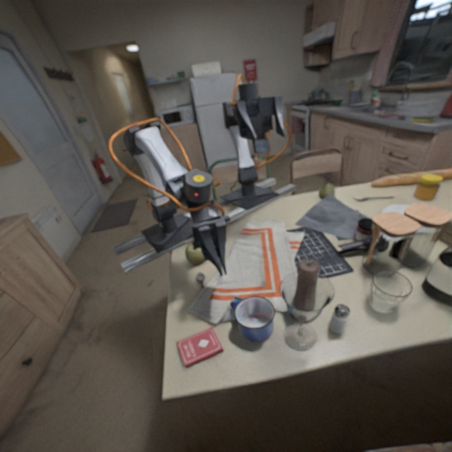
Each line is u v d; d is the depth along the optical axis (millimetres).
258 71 3128
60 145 2396
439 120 1360
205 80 2620
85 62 3310
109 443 912
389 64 2117
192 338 517
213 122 2938
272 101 566
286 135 3763
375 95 2175
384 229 524
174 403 999
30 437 984
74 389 1106
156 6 2576
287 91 3342
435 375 954
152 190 747
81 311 1555
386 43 2050
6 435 1010
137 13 2588
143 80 7377
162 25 2675
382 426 843
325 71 3079
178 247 861
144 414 976
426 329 465
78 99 2893
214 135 3042
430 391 913
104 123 3629
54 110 2394
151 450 873
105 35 2659
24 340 1107
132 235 2355
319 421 875
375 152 1835
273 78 3208
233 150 3203
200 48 2868
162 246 820
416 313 498
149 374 1129
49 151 2197
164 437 899
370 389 939
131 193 3389
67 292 1503
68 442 941
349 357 443
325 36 2296
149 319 1438
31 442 970
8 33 2031
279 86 3286
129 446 894
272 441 845
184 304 630
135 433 924
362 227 687
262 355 478
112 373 1152
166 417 956
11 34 2051
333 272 646
